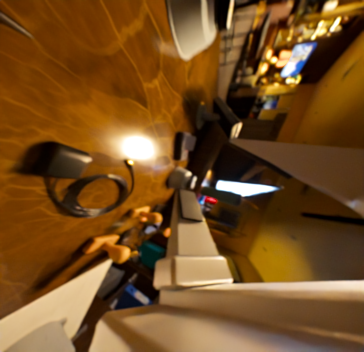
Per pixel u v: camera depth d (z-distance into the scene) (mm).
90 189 171
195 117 383
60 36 96
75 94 117
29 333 217
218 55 348
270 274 2488
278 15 2495
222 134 544
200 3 153
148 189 311
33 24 84
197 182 512
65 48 100
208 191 514
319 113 3493
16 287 140
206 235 64
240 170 826
